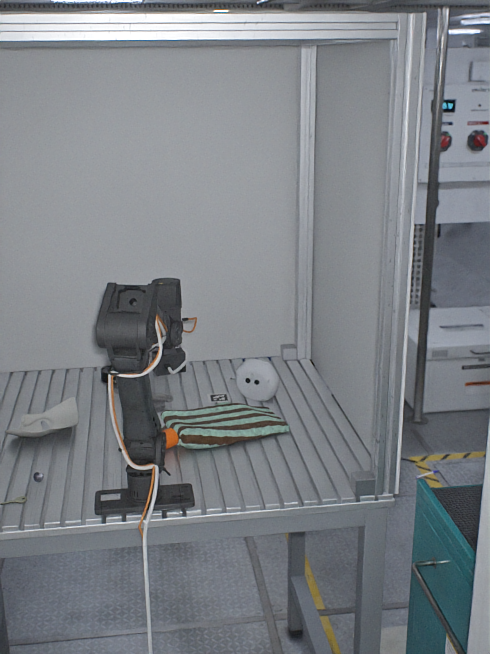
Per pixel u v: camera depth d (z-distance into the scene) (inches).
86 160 81.02
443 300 242.61
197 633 101.23
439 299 244.18
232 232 85.48
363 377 69.18
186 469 66.09
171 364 68.05
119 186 82.30
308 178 83.34
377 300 63.99
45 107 78.89
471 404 163.41
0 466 66.84
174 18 49.09
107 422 75.81
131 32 48.99
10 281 83.77
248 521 61.46
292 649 98.36
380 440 60.42
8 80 77.64
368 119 63.75
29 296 84.55
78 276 84.62
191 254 85.60
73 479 64.68
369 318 66.45
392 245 55.69
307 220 84.89
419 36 51.50
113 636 100.84
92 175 81.57
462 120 156.63
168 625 102.58
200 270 86.30
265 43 78.42
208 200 84.05
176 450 70.31
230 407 74.47
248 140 82.69
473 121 156.98
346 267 72.73
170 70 79.46
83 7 135.71
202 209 84.25
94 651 98.32
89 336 86.85
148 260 85.15
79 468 66.40
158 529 60.57
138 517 59.56
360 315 69.05
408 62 52.27
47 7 134.43
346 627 102.06
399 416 60.05
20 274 83.69
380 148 61.14
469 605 49.26
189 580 111.46
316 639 87.13
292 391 81.21
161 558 116.40
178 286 65.91
